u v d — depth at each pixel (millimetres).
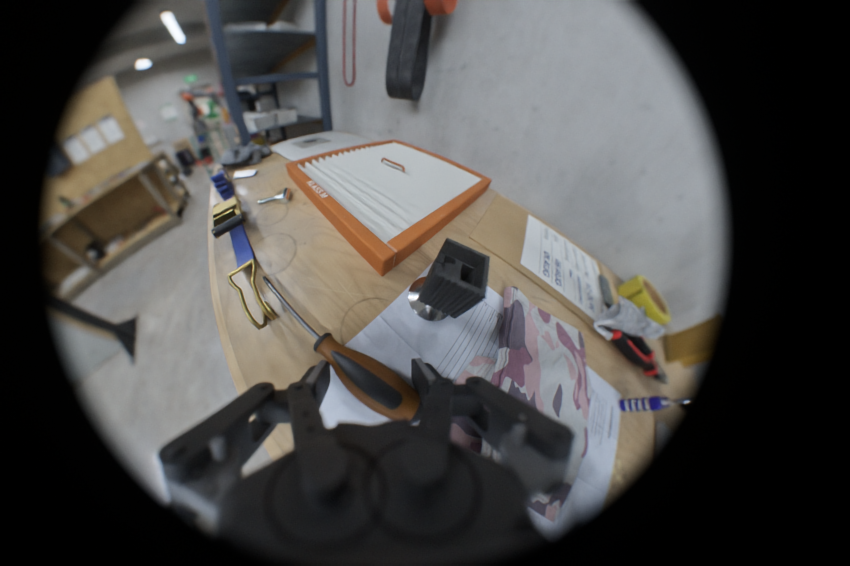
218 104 1532
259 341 115
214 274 151
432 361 119
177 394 398
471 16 163
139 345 455
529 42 138
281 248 191
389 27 273
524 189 306
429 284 106
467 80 262
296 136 1121
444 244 123
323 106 616
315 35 388
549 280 176
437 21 206
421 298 126
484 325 141
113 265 707
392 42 236
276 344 116
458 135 357
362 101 504
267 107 790
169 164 1356
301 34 371
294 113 615
